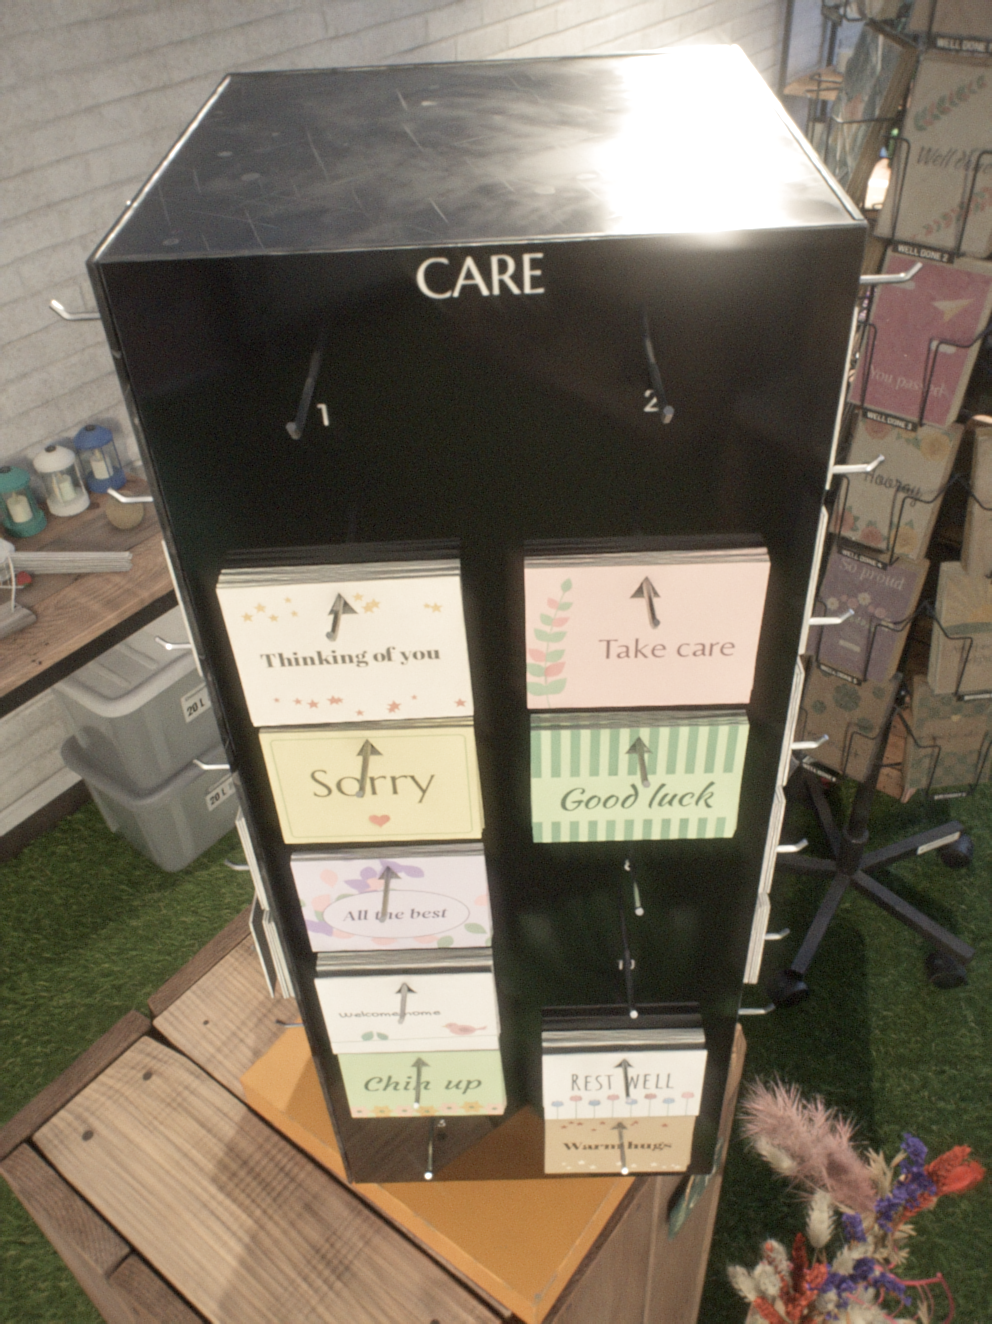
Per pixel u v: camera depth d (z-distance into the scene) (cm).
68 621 181.5
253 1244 64.5
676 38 323.4
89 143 194.6
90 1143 69.6
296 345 30.1
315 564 34.7
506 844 43.3
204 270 28.8
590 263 28.7
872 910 219.1
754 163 32.5
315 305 29.4
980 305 122.4
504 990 49.7
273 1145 69.0
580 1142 57.1
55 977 215.7
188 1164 68.3
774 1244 73.3
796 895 222.6
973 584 146.1
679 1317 96.3
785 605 35.9
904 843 216.8
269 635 35.2
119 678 203.9
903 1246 170.4
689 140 34.5
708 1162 60.2
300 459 32.4
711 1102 56.1
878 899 208.0
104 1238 65.5
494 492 33.1
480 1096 53.8
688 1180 76.4
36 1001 211.8
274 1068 69.6
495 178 32.5
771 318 29.7
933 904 219.5
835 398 31.2
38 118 186.1
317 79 42.7
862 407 132.6
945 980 200.9
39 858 239.0
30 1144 71.2
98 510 207.4
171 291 29.1
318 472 32.6
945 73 113.2
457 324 29.8
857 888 211.3
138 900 227.9
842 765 168.1
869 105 121.6
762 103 37.3
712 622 35.3
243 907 225.0
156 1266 64.2
